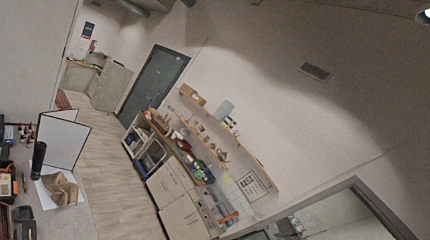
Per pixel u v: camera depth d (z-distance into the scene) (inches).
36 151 21.95
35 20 17.32
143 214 81.49
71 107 135.72
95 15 106.43
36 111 33.77
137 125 104.34
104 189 84.54
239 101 45.31
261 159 39.81
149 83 102.73
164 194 78.68
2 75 24.54
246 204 47.04
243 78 40.10
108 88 128.56
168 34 72.66
